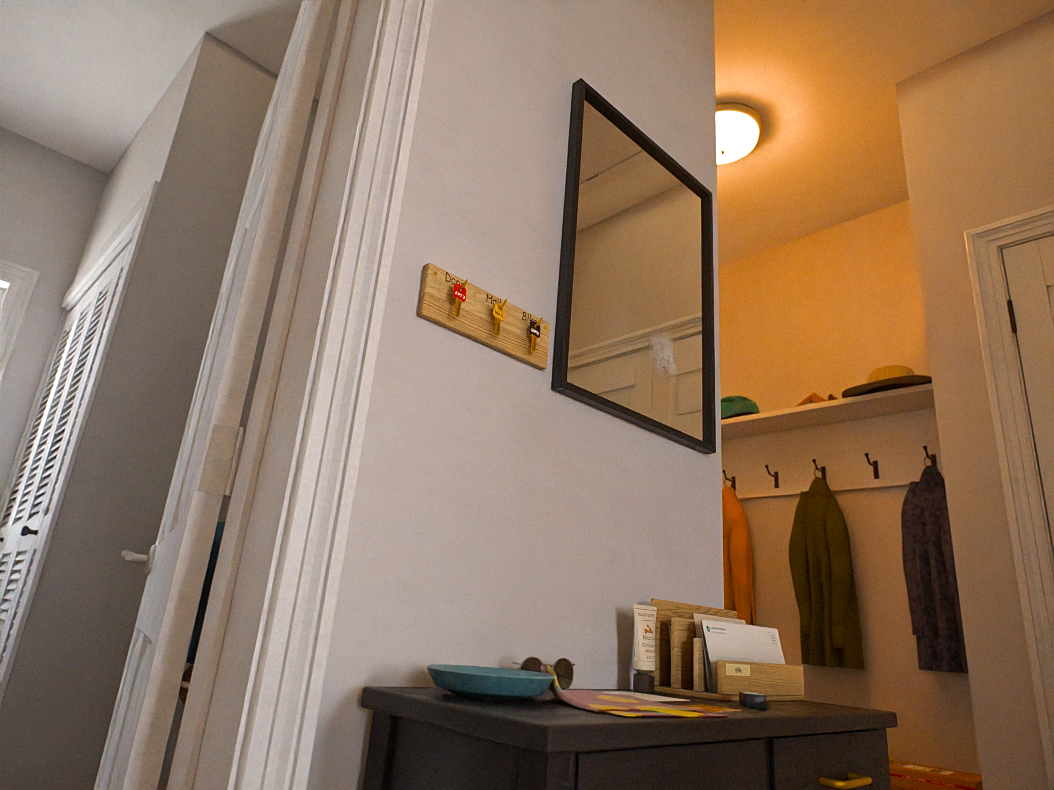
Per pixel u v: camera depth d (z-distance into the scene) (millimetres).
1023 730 1657
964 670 2300
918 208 2212
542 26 1266
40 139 3078
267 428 848
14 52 2592
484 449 974
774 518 3018
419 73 986
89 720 1821
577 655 1027
